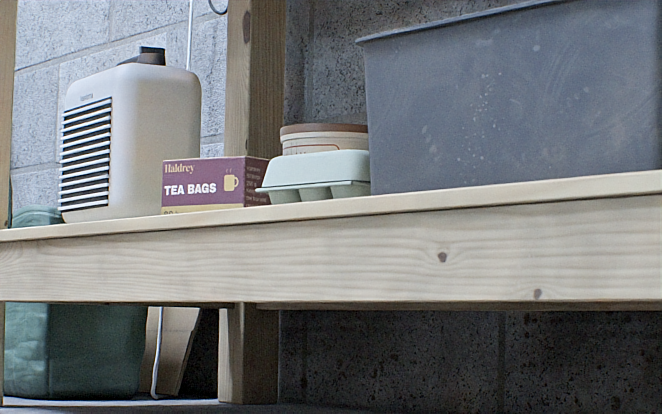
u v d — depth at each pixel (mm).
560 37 1298
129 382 2401
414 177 1448
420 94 1442
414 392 2176
